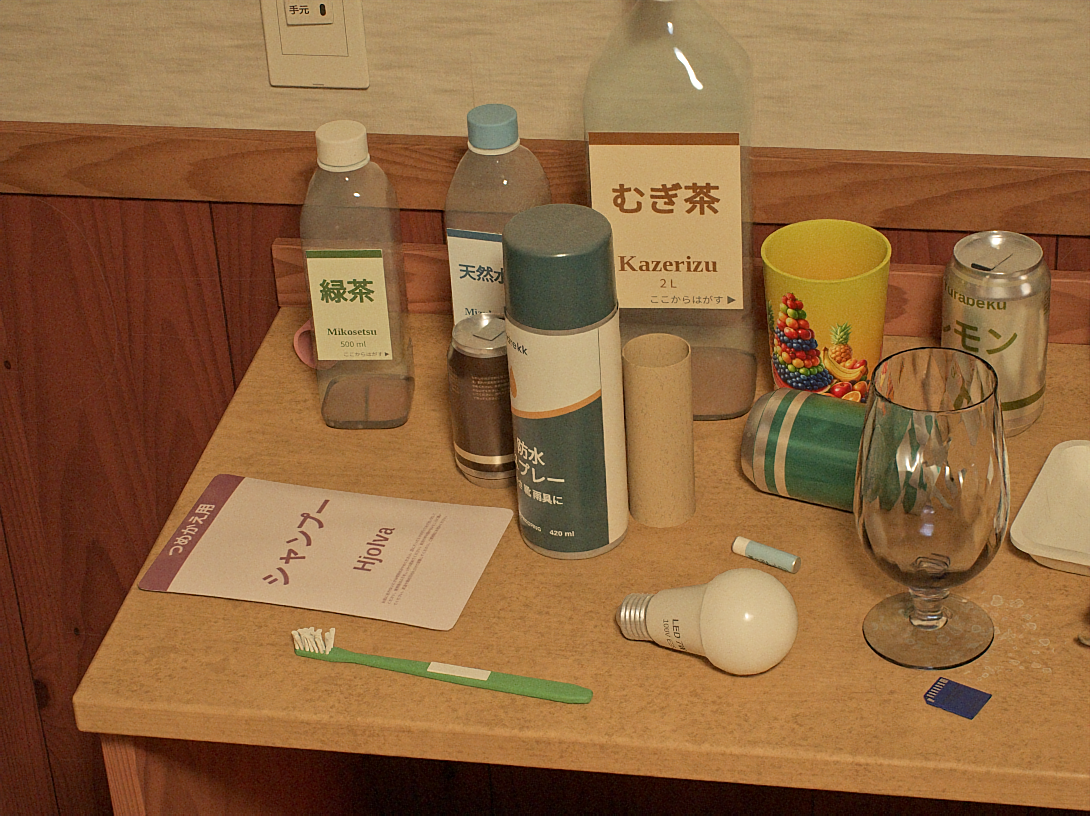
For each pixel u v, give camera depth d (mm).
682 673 1523
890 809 2061
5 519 2072
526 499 1614
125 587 2086
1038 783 1438
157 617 1597
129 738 1584
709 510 1660
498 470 1678
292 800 1934
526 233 1533
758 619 1482
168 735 1536
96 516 2054
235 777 1794
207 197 1872
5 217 1924
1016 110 1743
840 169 1769
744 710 1492
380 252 1682
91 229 1916
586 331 1541
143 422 1998
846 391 1689
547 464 1587
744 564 1609
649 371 1589
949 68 1736
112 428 2007
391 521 1655
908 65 1741
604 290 1538
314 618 1587
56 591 2101
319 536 1643
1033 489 1617
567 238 1525
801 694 1501
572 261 1515
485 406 1654
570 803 2118
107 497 2042
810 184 1779
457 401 1663
